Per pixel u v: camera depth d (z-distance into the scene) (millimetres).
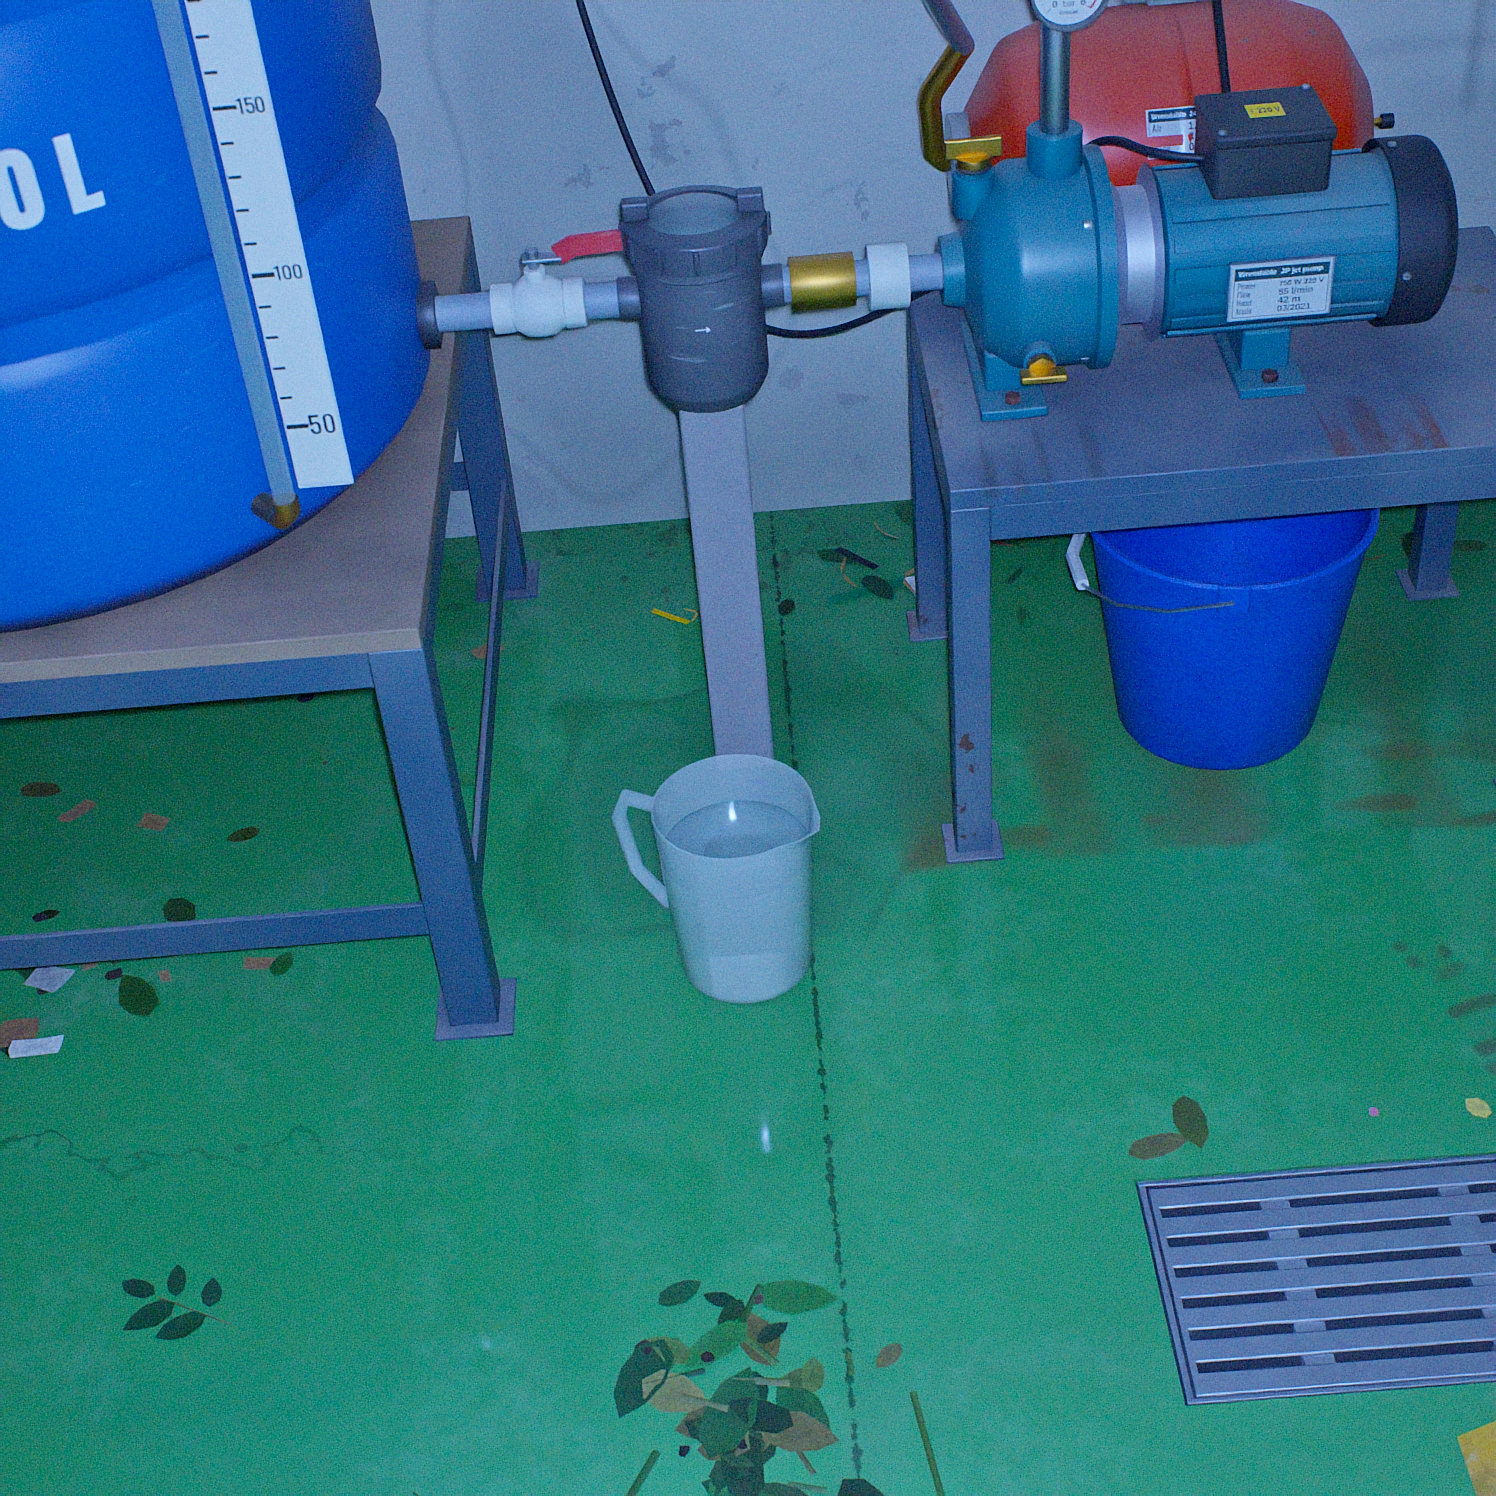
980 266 1948
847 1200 1877
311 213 1789
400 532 1892
